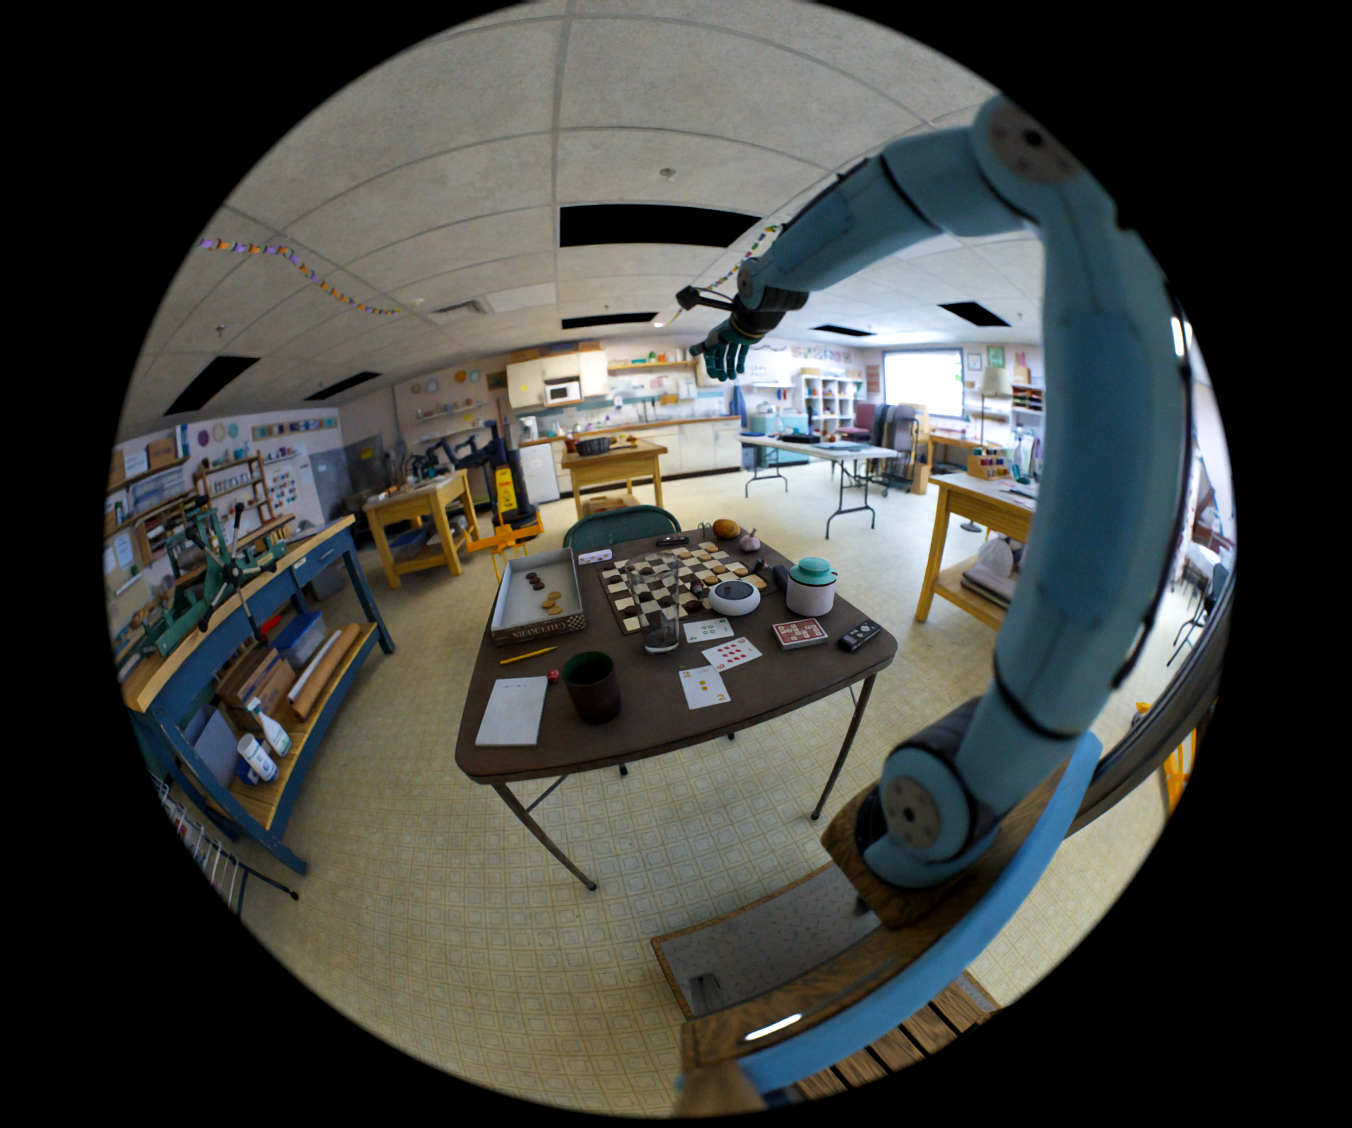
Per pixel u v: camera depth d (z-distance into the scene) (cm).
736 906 62.1
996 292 159.0
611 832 87.9
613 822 91.4
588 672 51.6
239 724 64.6
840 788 92.3
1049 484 10.5
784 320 414.9
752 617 69.8
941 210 10.2
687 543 109.1
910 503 359.2
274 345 110.6
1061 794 11.8
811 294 290.8
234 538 56.7
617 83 38.7
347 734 111.8
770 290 32.9
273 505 241.2
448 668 166.3
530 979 38.2
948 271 159.0
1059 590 9.8
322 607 238.3
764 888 66.0
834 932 40.4
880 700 123.9
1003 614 115.6
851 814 27.2
